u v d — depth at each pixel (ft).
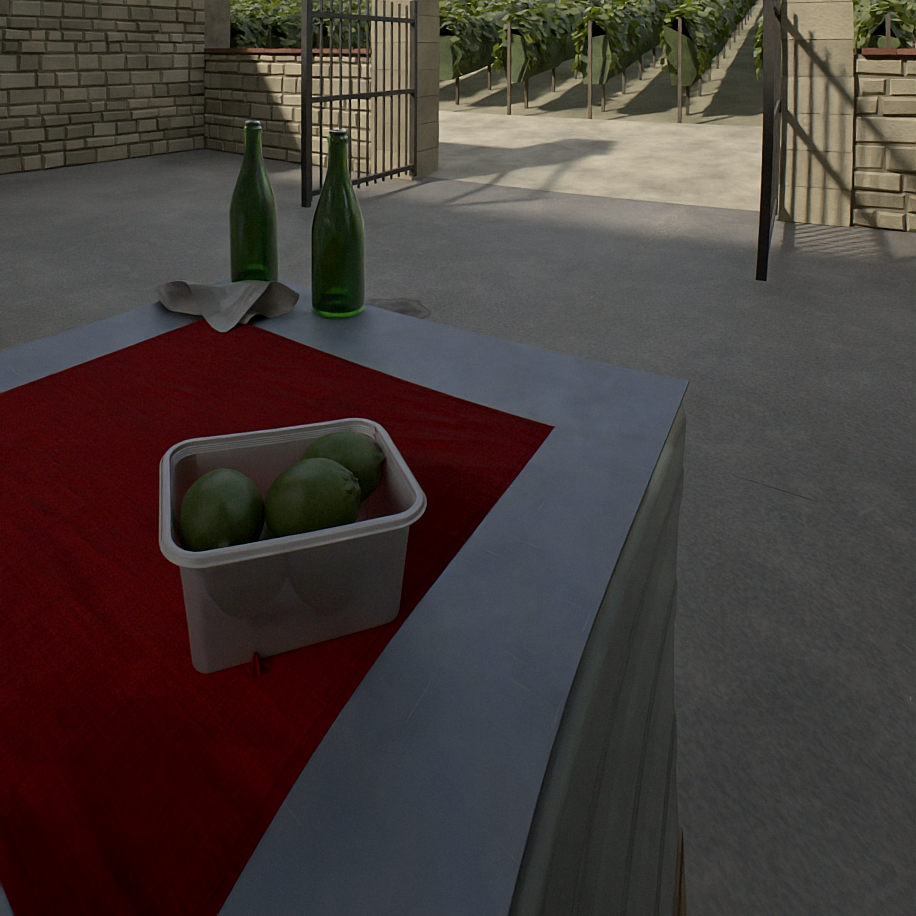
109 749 1.084
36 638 1.286
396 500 1.482
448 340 2.967
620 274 10.497
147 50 22.508
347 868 0.937
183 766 1.059
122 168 19.995
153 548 1.559
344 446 1.539
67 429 2.091
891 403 5.987
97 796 1.021
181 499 1.515
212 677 1.211
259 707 1.153
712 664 3.419
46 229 12.773
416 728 1.121
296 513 1.288
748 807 2.807
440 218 14.598
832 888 2.575
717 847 2.676
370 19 17.092
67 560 1.500
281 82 22.212
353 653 1.269
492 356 2.785
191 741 1.096
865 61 12.351
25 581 1.429
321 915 0.892
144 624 1.327
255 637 1.298
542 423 2.207
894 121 11.999
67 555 1.516
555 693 1.184
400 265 11.309
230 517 1.266
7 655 1.249
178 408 2.293
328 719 1.134
